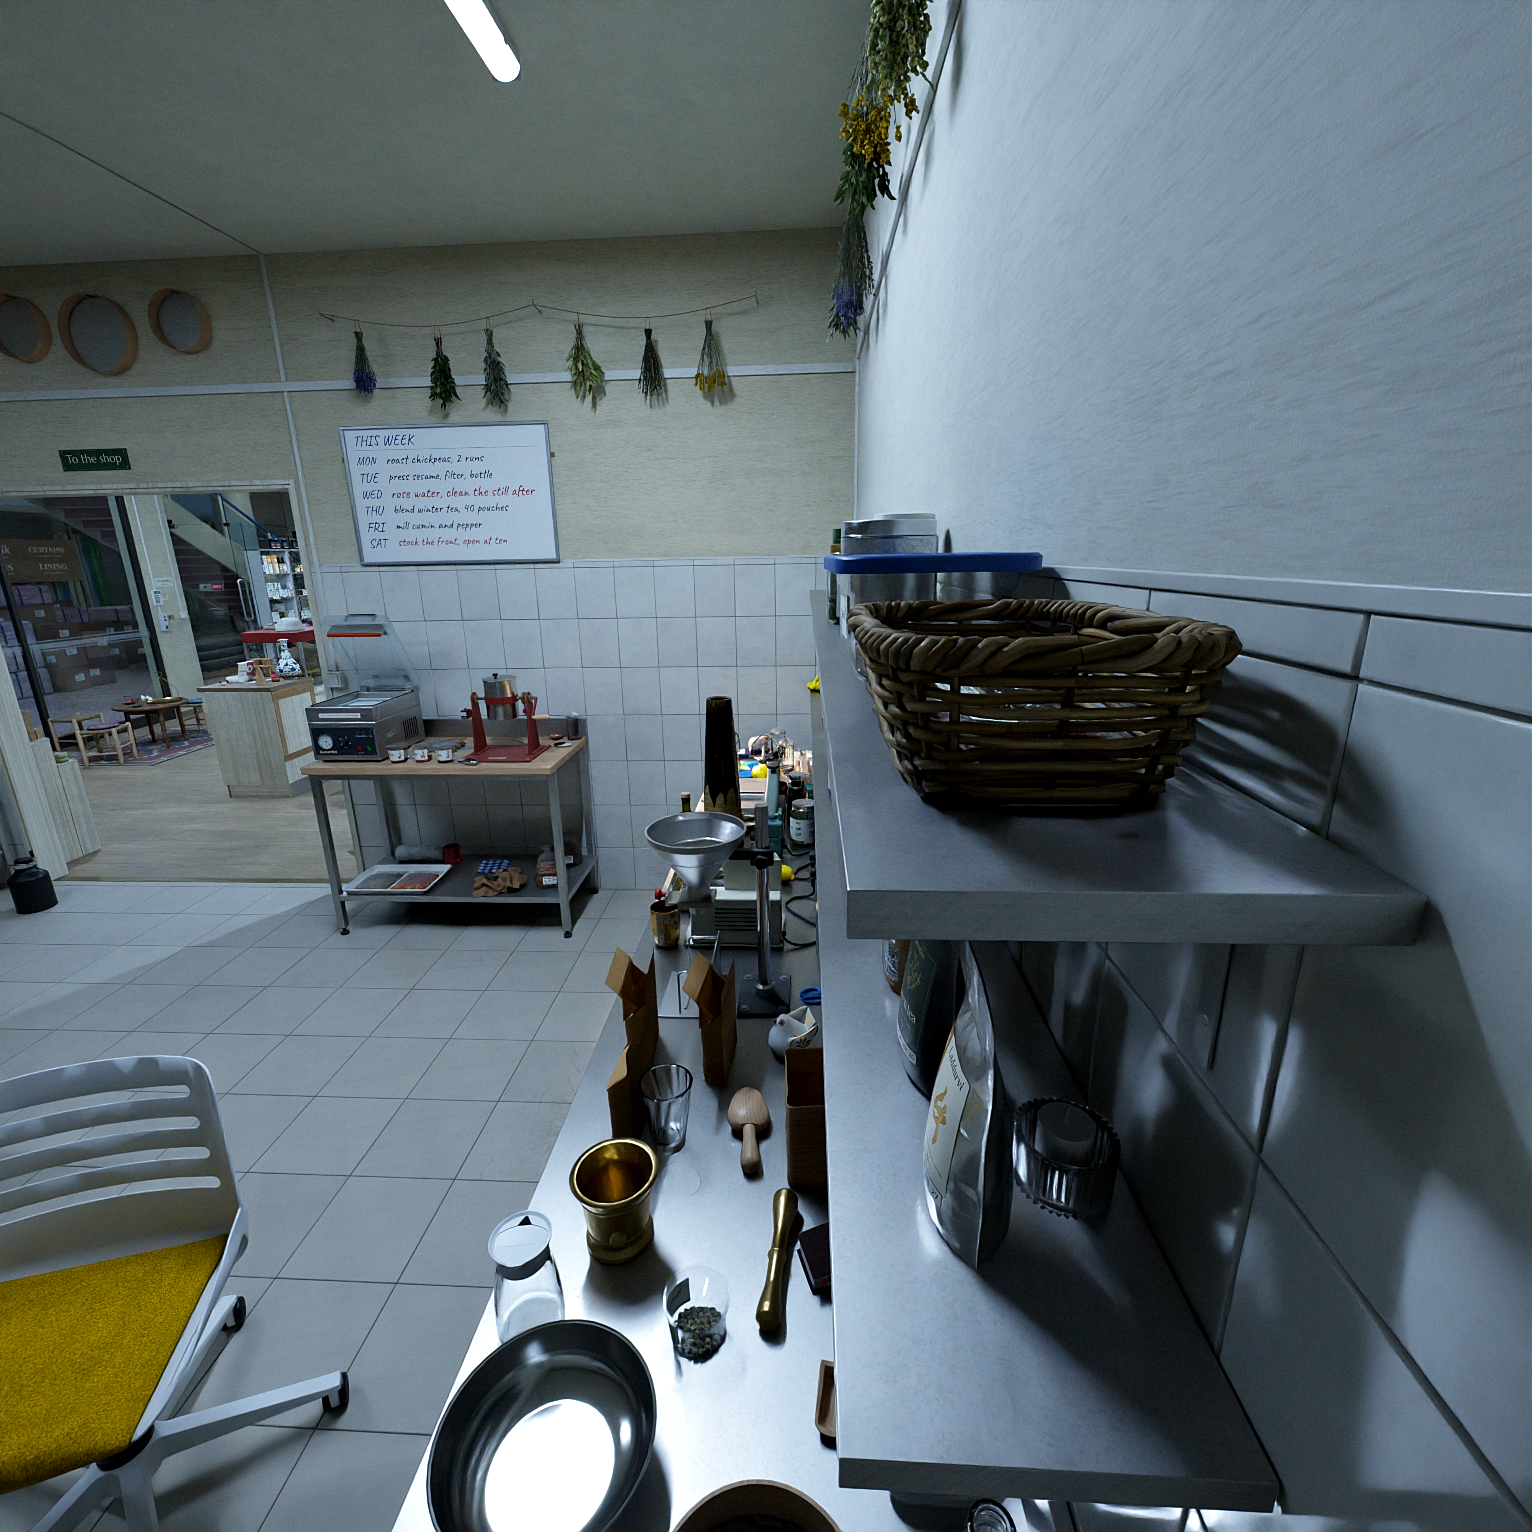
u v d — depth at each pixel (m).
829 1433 0.793
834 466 3.502
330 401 3.557
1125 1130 0.545
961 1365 0.420
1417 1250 0.285
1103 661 0.336
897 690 0.373
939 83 1.283
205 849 4.882
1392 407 0.296
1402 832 0.292
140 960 3.529
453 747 3.672
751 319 3.352
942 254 1.259
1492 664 0.253
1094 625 0.517
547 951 3.542
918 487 1.529
